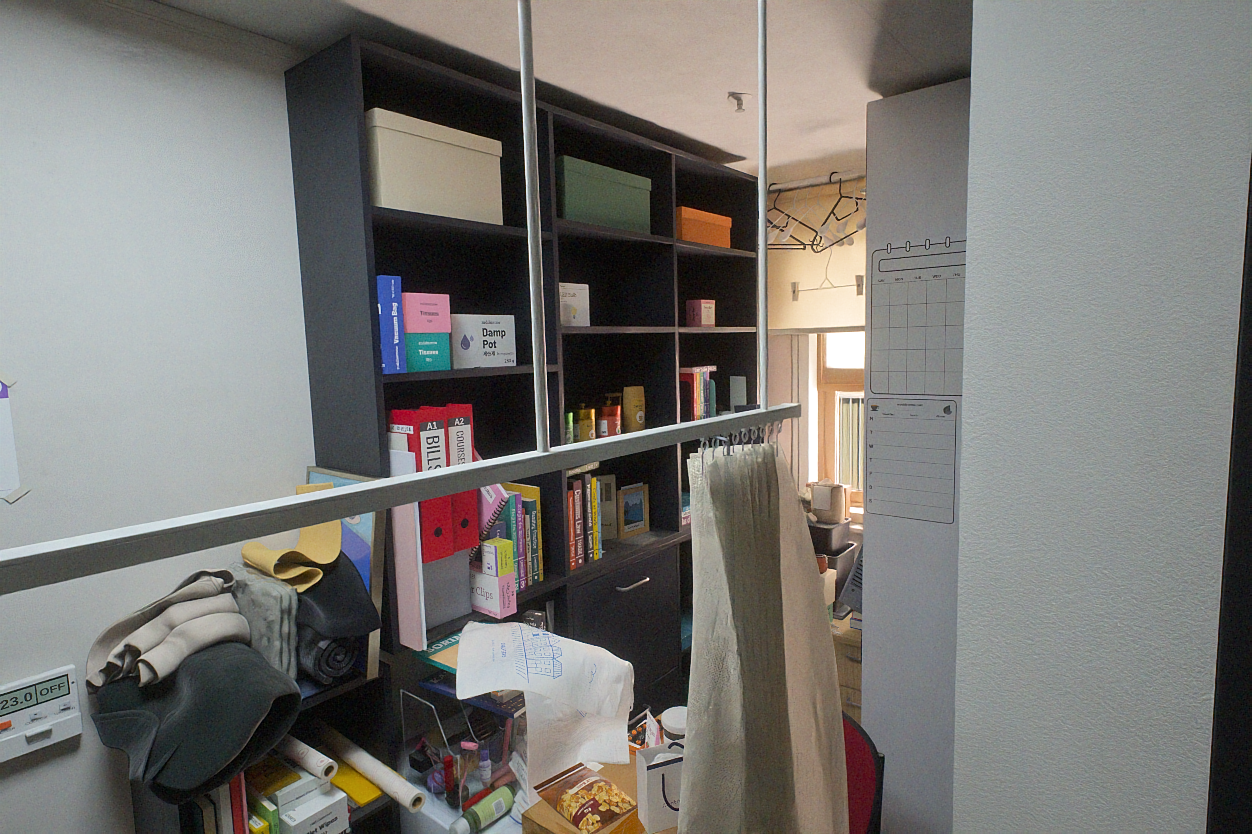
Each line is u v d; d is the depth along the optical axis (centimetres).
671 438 67.6
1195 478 53.0
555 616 192.3
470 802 146.1
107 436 129.4
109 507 130.2
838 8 141.4
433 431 145.7
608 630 203.1
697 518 75.7
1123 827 58.4
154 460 135.5
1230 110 49.7
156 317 134.6
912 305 187.0
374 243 168.7
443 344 155.2
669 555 225.7
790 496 88.8
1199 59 50.5
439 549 148.4
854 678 260.1
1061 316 57.4
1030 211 58.0
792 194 297.8
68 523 125.6
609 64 166.2
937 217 181.0
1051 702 60.8
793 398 321.4
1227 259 50.6
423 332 150.7
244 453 148.3
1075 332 56.9
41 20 119.6
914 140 182.6
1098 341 56.0
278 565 145.6
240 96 144.5
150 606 128.4
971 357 62.0
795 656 94.2
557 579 186.6
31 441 121.0
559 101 190.4
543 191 178.5
